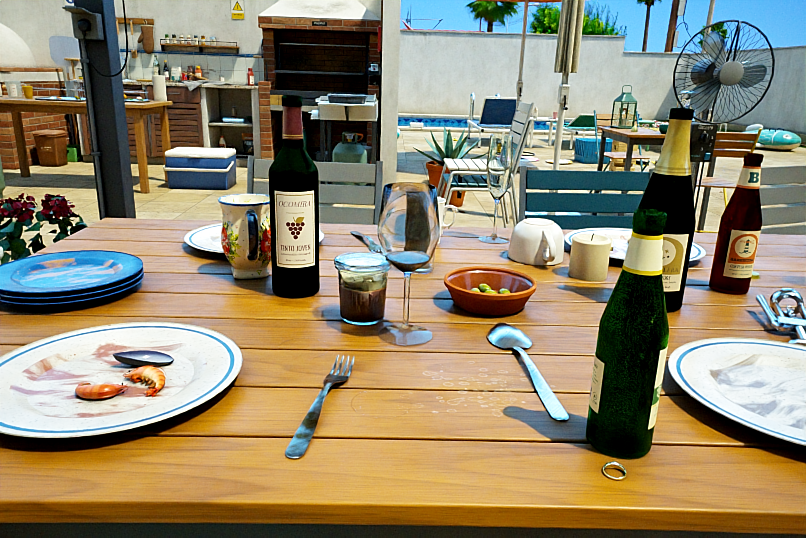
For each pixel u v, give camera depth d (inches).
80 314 35.13
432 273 44.12
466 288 39.94
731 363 30.71
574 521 20.72
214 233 50.99
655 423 25.73
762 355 31.27
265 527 22.29
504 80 692.42
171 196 218.62
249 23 291.58
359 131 302.11
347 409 26.00
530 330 34.71
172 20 290.78
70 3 288.04
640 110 704.13
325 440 23.78
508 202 226.77
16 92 222.17
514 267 46.11
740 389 28.39
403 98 696.22
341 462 22.48
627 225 73.06
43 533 22.19
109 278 37.28
